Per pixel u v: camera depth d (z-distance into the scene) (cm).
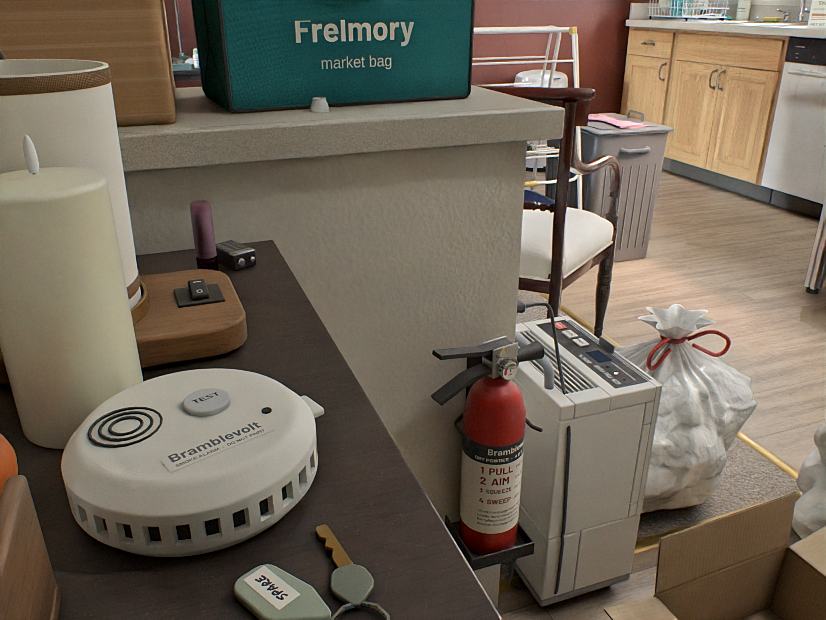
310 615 30.0
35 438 42.0
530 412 120.4
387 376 95.6
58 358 39.6
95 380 41.1
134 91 74.9
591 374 119.6
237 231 80.8
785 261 303.9
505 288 96.7
